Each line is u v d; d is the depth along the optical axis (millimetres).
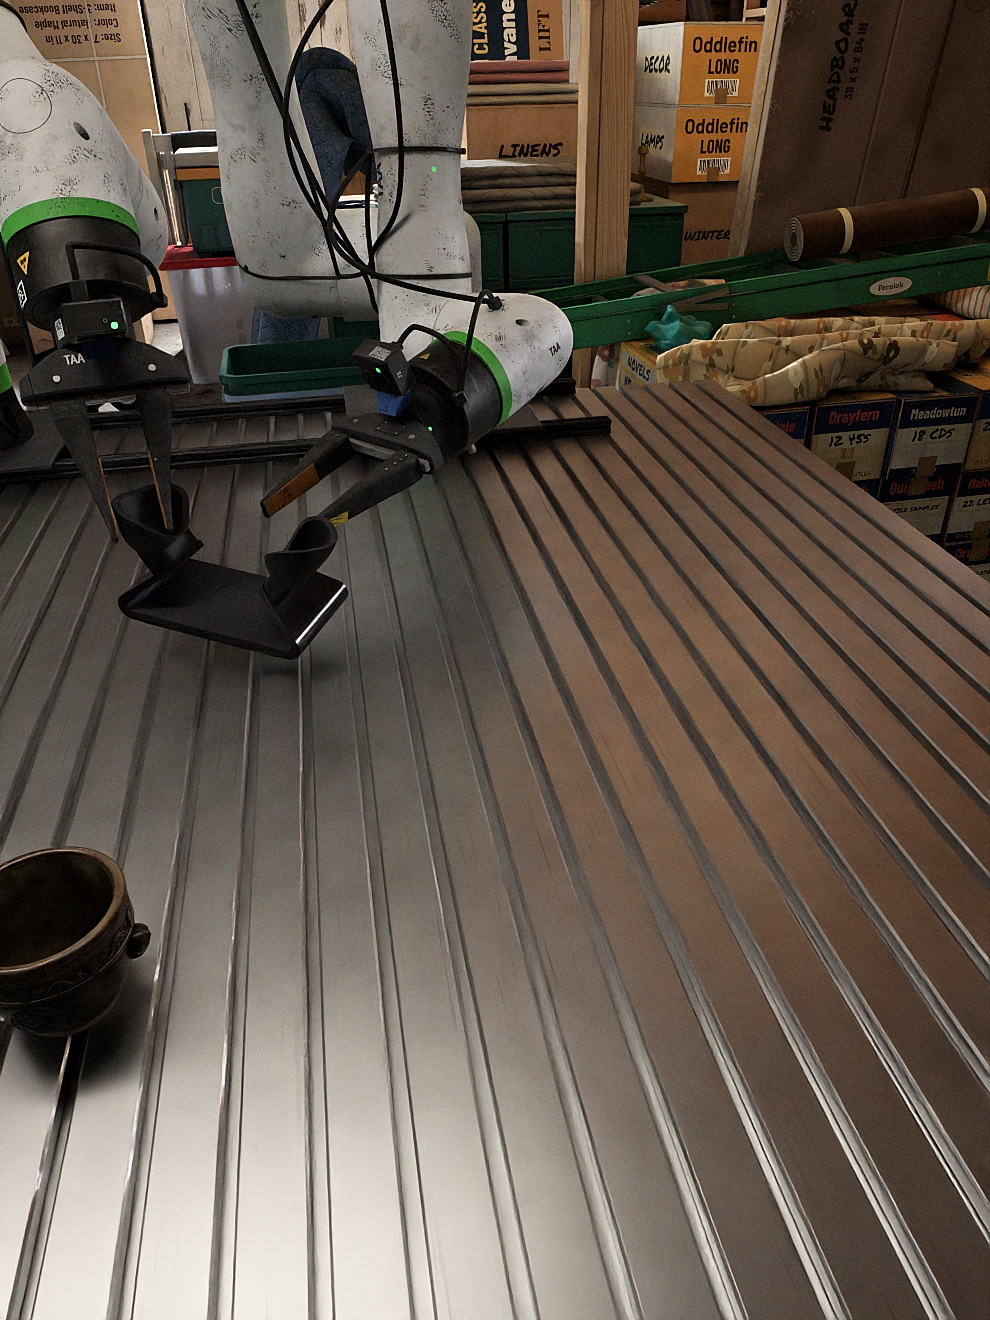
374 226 1154
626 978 517
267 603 756
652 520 1034
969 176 2944
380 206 984
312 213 1120
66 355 733
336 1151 436
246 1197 418
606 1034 487
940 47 2677
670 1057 475
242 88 992
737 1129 441
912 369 2212
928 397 2163
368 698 752
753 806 634
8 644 834
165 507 757
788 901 578
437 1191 420
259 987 516
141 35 5040
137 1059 479
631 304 2576
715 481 1139
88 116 727
